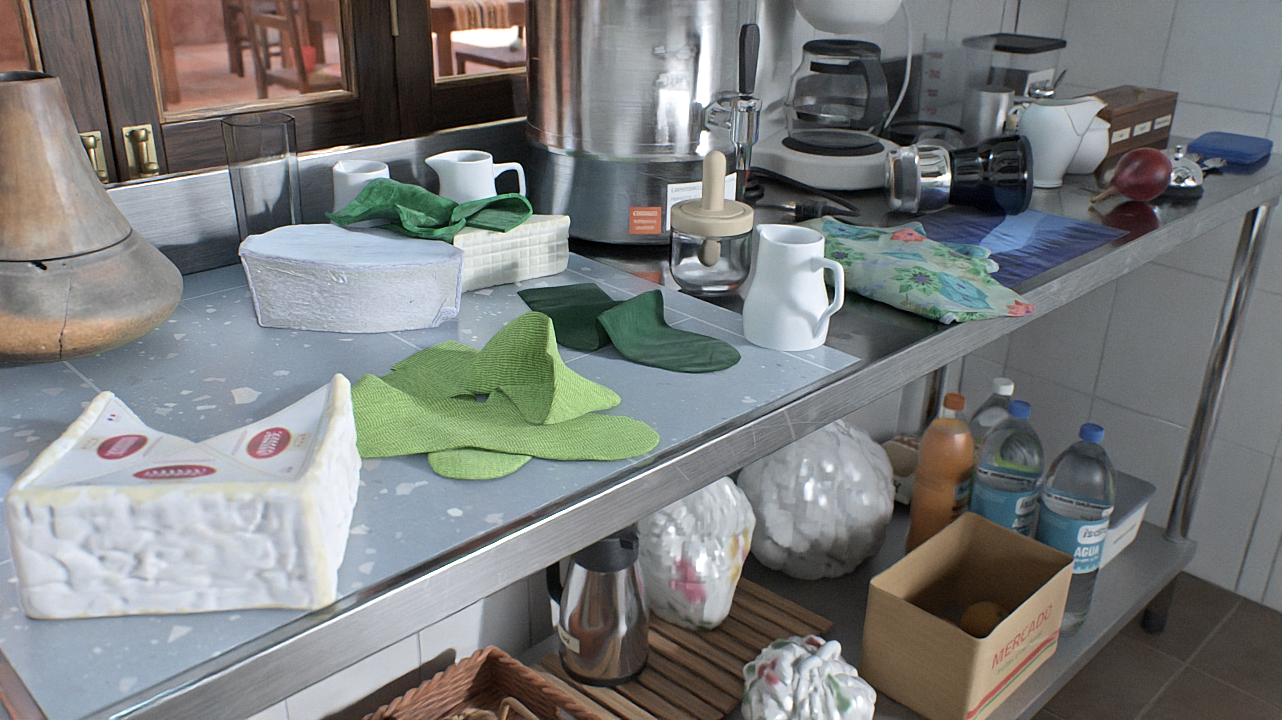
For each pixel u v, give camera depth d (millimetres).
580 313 999
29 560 583
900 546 1947
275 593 606
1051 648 1665
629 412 845
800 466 1740
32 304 835
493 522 699
